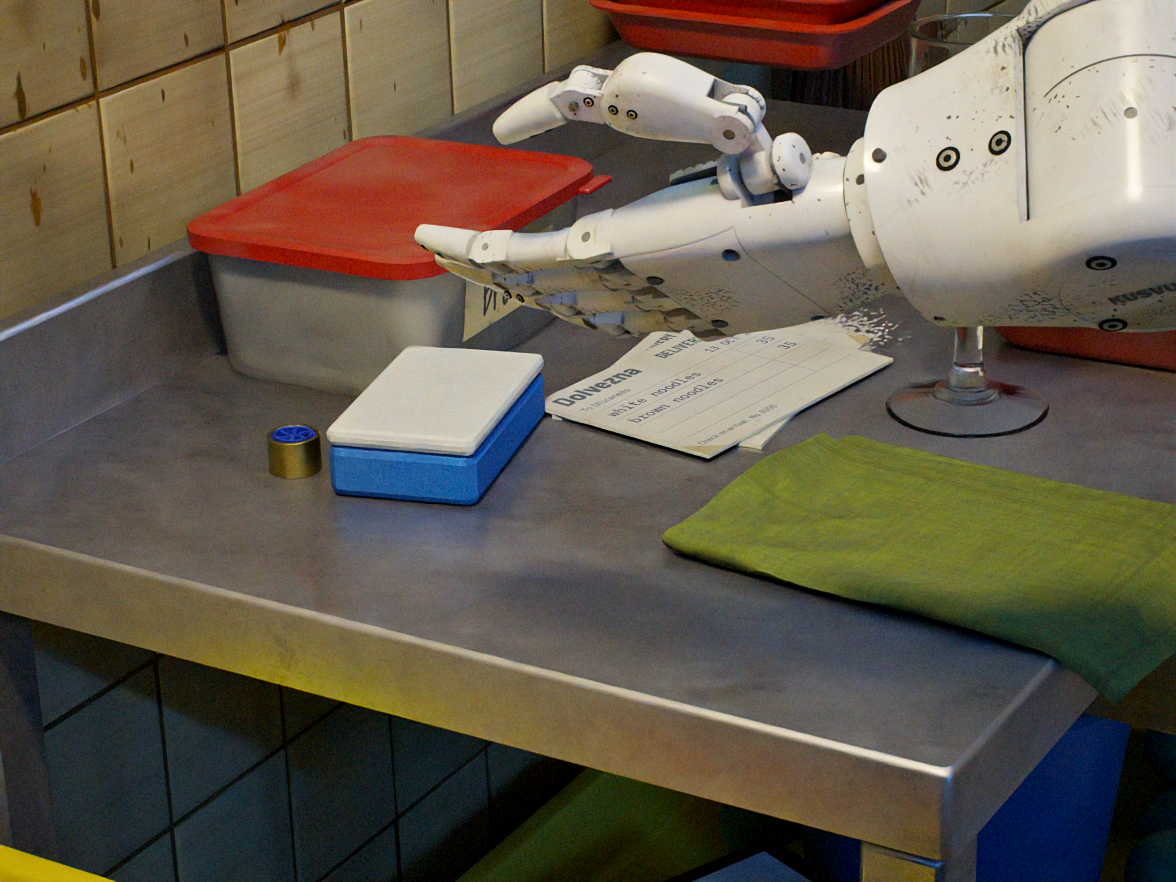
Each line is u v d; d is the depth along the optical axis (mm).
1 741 1221
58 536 1164
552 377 1321
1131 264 801
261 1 1389
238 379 1331
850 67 1894
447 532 1156
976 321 854
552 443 1243
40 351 1250
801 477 1179
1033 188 822
